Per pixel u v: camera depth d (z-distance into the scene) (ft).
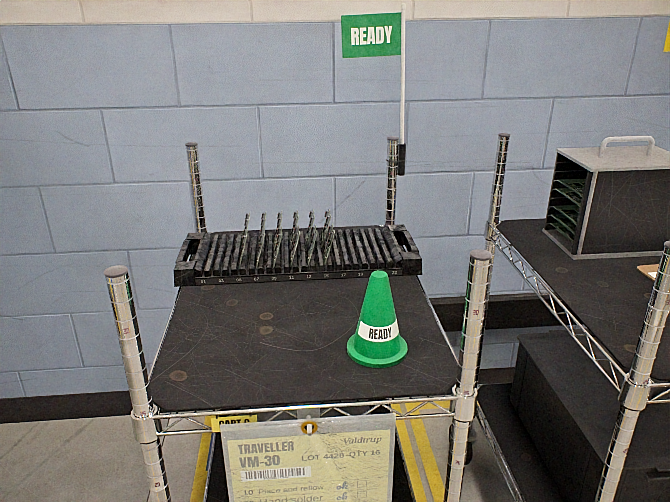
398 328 2.920
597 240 3.618
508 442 4.336
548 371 4.067
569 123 5.090
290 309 3.104
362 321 2.632
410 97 4.865
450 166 5.172
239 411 2.374
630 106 5.070
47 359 5.706
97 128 4.754
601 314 3.029
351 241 3.712
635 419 2.588
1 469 5.412
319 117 4.873
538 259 3.650
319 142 4.969
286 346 2.781
